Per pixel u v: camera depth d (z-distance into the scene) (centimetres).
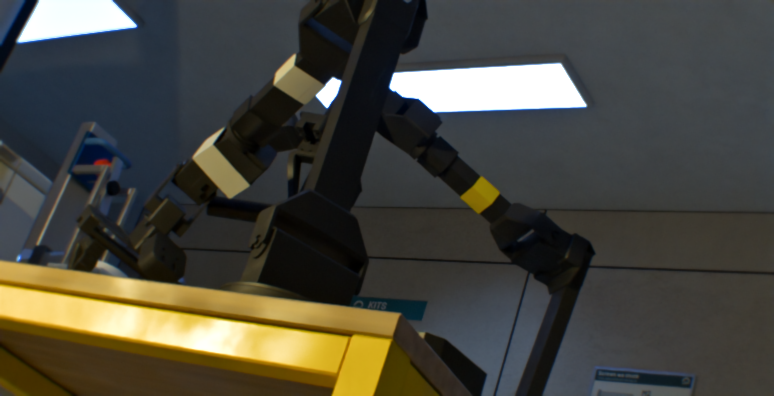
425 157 150.4
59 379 100.0
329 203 99.6
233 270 591.8
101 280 73.9
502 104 445.3
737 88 395.3
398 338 63.5
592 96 427.8
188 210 634.0
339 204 101.0
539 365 144.3
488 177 507.3
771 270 446.5
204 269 602.7
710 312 450.2
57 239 176.4
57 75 545.3
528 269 154.9
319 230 98.2
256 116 124.9
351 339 64.2
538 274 154.4
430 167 151.7
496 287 507.2
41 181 135.7
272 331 66.6
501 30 408.7
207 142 130.9
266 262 94.3
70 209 178.6
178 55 493.6
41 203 135.7
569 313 148.2
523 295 498.3
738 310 444.5
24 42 517.9
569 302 148.8
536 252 149.9
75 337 74.2
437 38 425.1
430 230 542.8
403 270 537.8
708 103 408.6
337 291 97.7
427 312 518.1
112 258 684.0
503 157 487.9
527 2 389.9
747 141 421.7
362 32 109.4
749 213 465.0
